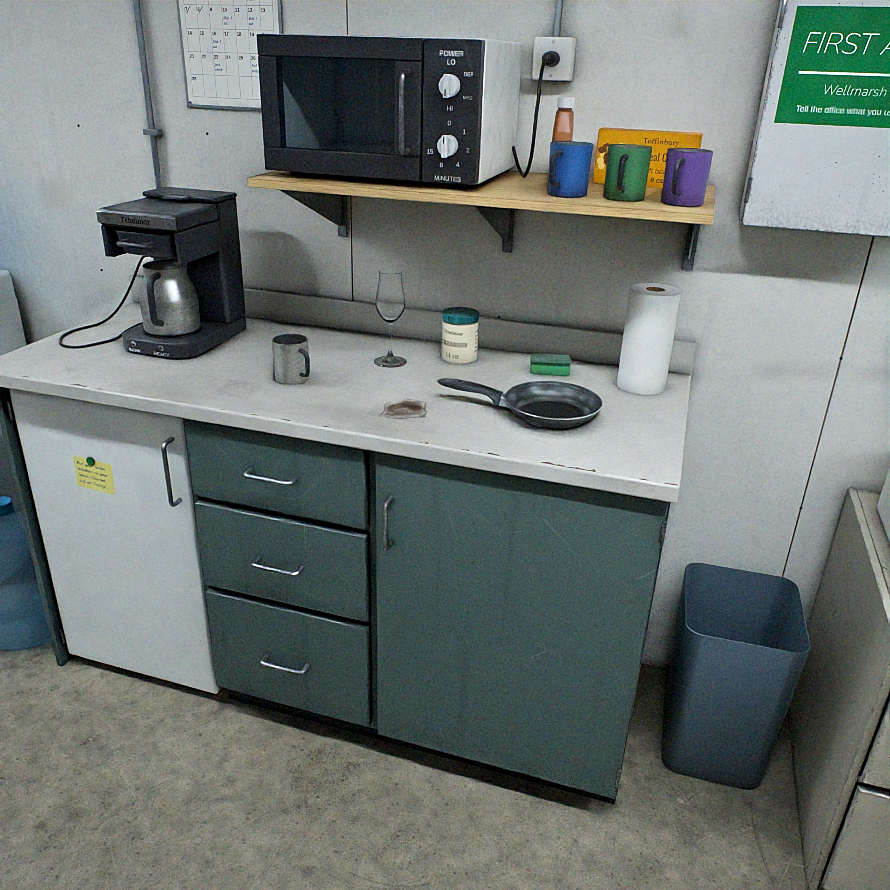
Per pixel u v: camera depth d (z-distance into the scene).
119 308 2.160
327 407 1.693
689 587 2.066
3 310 2.419
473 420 1.653
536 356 1.924
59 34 2.091
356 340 2.094
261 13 1.900
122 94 2.107
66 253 2.378
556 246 1.922
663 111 1.730
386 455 1.604
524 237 1.937
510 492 1.551
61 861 1.731
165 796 1.889
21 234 2.400
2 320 2.422
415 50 1.478
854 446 1.900
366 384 1.817
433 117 1.518
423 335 2.103
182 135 2.103
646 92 1.724
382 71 1.818
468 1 1.758
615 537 1.521
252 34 1.928
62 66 2.127
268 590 1.865
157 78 2.058
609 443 1.571
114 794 1.890
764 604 2.033
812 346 1.836
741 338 1.878
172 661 2.135
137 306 2.314
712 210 1.446
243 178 2.100
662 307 1.716
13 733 2.049
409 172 1.576
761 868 1.762
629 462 1.499
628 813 1.882
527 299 1.999
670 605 2.240
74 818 1.828
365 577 1.757
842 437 1.900
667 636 2.286
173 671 2.151
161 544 1.961
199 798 1.887
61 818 1.828
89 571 2.087
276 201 2.098
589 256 1.907
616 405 1.746
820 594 2.040
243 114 2.026
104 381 1.790
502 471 1.514
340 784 1.934
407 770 1.977
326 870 1.729
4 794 1.882
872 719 1.490
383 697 1.895
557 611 1.634
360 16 1.841
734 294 1.841
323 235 2.097
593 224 1.874
